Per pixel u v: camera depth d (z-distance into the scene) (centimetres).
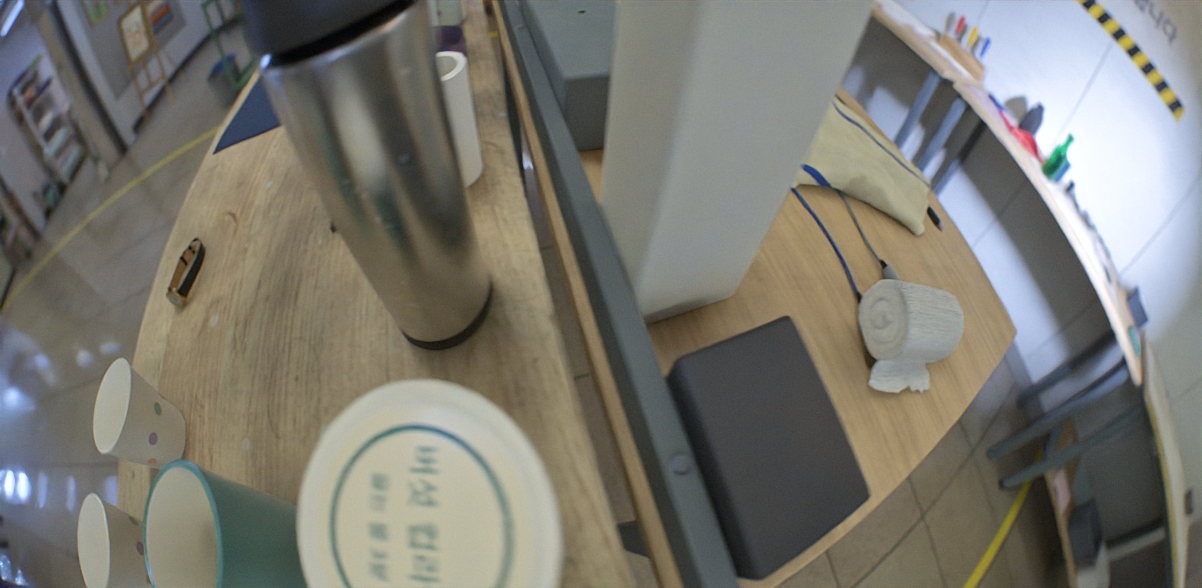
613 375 26.1
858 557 79.8
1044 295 92.9
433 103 13.8
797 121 16.7
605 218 27.9
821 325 30.1
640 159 19.2
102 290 92.1
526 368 24.4
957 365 28.4
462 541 10.4
